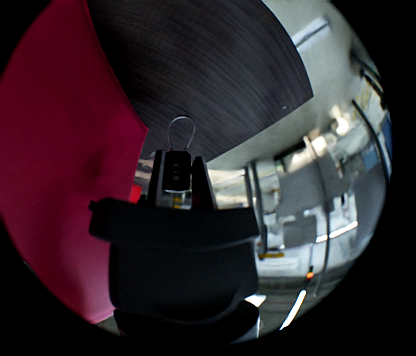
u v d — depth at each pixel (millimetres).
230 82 120
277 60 84
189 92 136
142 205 52
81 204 58
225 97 139
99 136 88
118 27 60
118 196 104
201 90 133
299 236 723
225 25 66
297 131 1024
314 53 313
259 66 96
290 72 90
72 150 59
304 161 1015
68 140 55
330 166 705
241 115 161
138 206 51
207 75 116
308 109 742
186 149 134
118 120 116
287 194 1084
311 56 347
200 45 87
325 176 739
